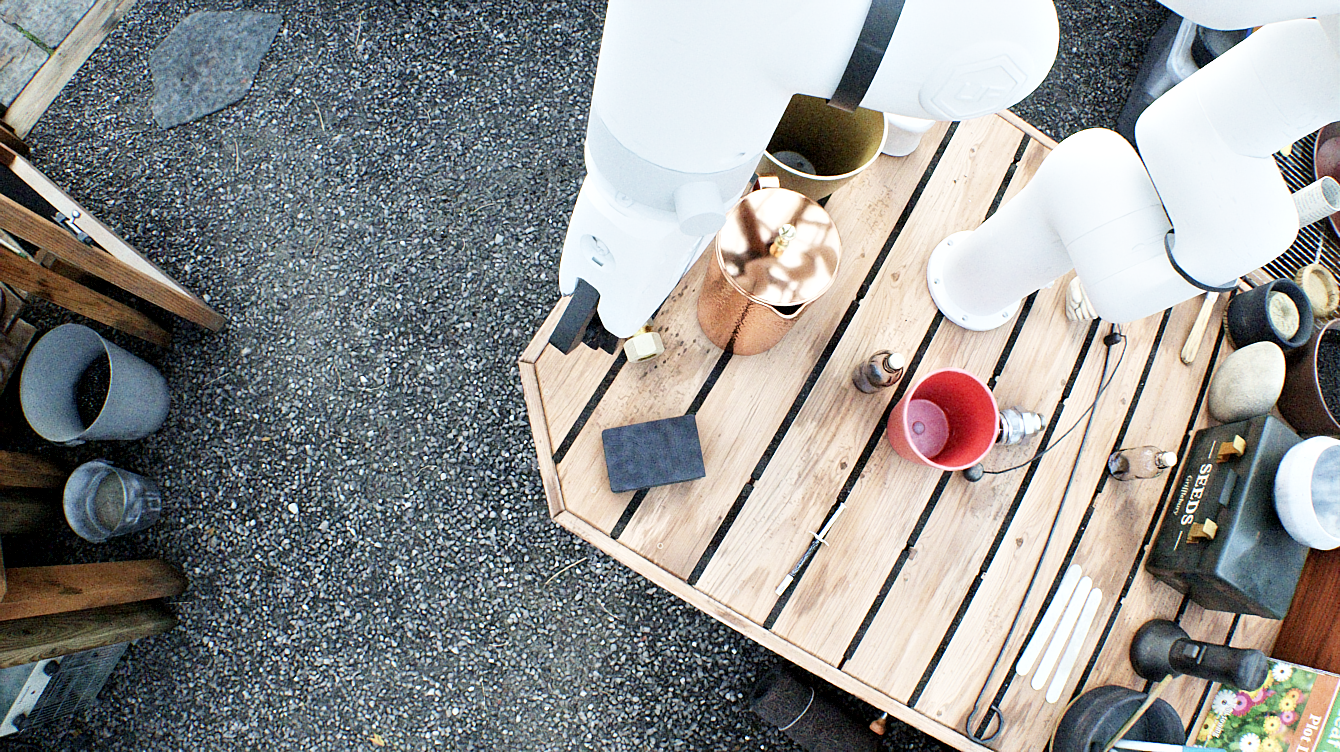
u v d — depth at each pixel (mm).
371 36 1736
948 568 793
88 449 1454
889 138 859
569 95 1751
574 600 1510
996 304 797
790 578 767
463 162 1687
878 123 737
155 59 1663
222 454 1487
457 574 1499
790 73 227
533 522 1534
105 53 1663
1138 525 825
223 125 1647
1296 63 392
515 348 1610
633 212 308
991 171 903
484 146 1696
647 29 218
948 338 849
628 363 806
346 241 1622
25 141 1586
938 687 764
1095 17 1990
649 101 245
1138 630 792
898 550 791
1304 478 641
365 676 1429
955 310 846
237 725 1368
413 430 1547
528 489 1547
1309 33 386
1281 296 831
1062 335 866
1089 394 853
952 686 765
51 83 1617
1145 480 838
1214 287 500
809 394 819
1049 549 808
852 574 781
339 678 1420
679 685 1496
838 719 1411
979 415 761
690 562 768
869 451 812
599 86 268
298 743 1380
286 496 1490
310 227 1612
